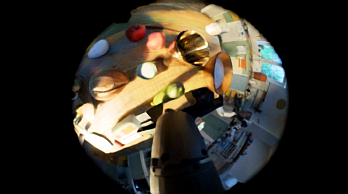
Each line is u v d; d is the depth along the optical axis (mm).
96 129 117
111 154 700
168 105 292
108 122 159
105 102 136
